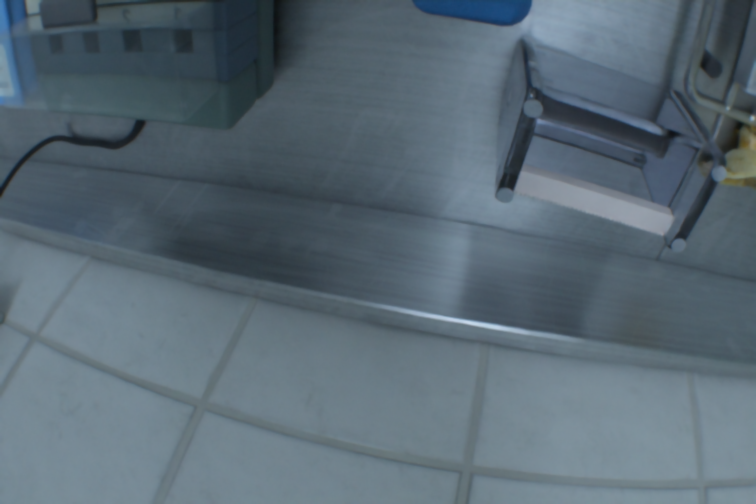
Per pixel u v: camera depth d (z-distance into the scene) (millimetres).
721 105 204
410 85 283
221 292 318
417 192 337
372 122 307
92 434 230
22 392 241
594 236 326
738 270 309
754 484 207
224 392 262
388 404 263
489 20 228
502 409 261
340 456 238
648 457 233
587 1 220
